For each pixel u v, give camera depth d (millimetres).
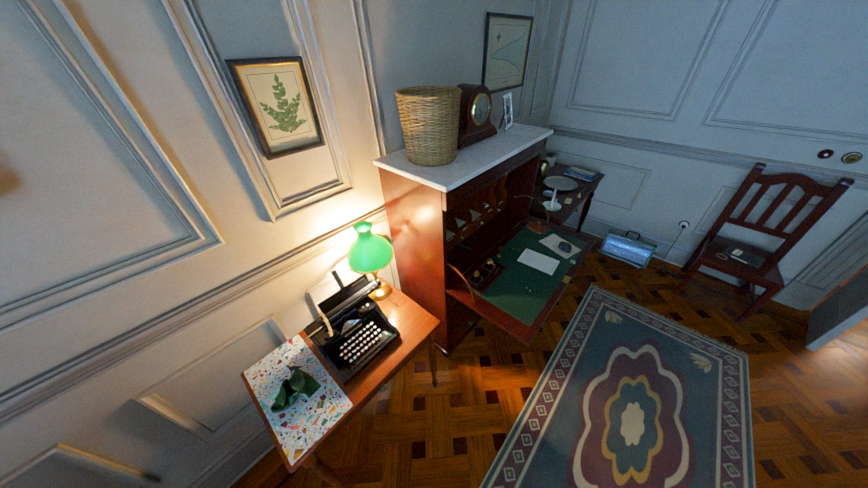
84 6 572
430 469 1369
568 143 2729
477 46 1533
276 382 1079
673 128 2145
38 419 752
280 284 1158
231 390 1170
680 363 1785
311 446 906
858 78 1523
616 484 1306
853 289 1791
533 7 1793
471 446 1444
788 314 2091
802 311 2112
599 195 2766
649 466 1359
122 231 739
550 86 2436
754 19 1660
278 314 1206
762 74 1736
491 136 1460
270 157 929
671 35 1919
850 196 1731
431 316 1327
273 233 1054
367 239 1204
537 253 1589
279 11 817
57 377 730
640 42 2041
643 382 1690
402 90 1097
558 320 2082
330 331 1043
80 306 732
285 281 1171
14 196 593
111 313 784
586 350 1870
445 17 1290
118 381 857
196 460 1168
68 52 571
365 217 1358
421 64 1286
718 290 2301
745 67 1768
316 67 943
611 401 1605
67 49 570
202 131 786
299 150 993
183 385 1011
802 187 1785
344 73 1031
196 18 692
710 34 1795
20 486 775
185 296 909
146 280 816
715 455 1390
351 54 1024
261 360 1155
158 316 870
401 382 1722
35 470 787
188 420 1069
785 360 1796
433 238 1220
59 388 749
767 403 1588
